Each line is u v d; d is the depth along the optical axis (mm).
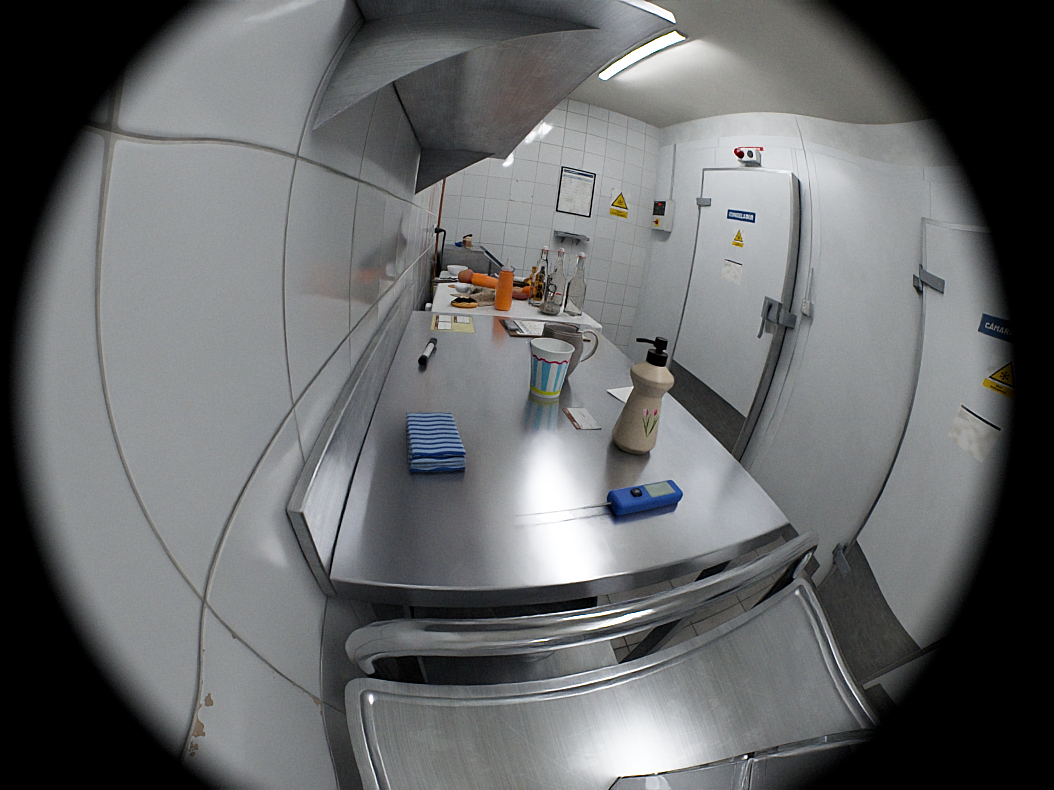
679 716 139
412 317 1060
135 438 59
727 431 1991
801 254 1364
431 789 62
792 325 1499
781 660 150
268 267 189
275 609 169
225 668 58
